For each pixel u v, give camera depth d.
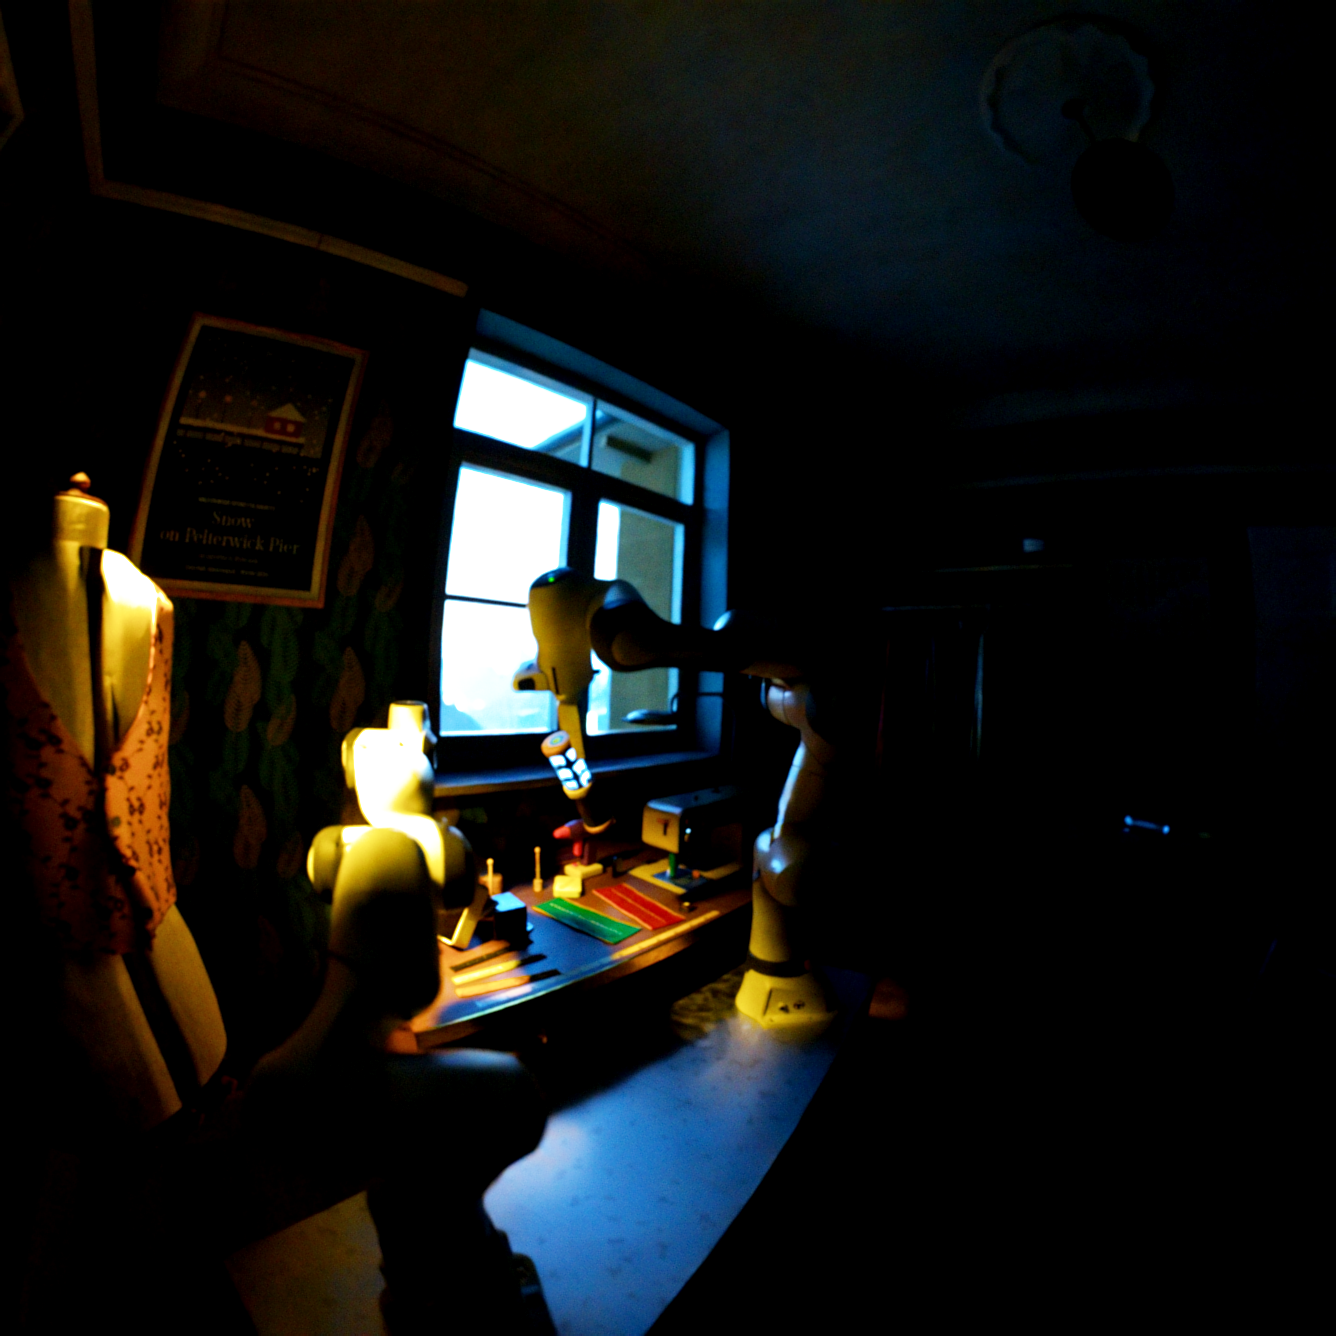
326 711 1.056
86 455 0.588
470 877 0.570
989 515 2.405
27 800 0.251
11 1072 0.165
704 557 2.210
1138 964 1.283
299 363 0.908
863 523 2.939
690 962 1.887
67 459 0.556
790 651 0.861
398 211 1.020
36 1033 0.199
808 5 0.541
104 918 0.311
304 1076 0.245
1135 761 1.830
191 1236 0.373
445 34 0.594
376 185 0.950
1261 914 1.175
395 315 1.087
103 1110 0.226
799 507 2.564
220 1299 0.279
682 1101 0.661
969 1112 1.010
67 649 0.309
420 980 0.366
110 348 0.575
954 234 1.236
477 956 0.835
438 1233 0.235
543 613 0.735
